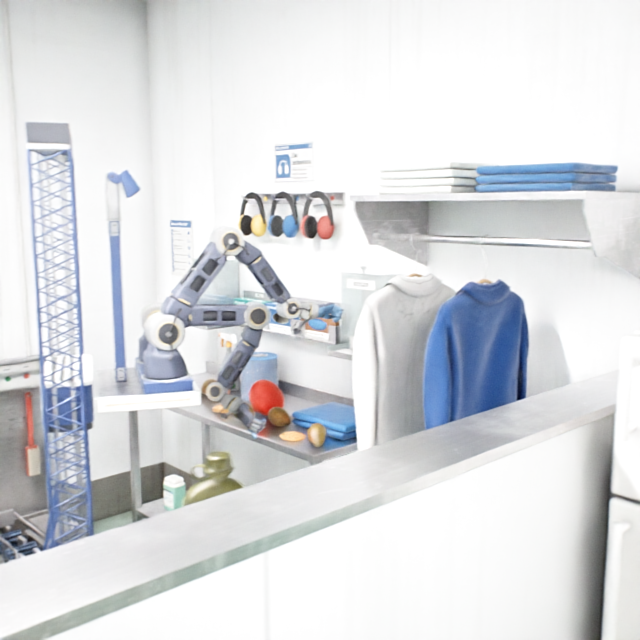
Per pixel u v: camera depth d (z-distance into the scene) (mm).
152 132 4112
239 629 1102
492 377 2350
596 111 2265
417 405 2548
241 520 1121
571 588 1808
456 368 2156
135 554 1013
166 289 4186
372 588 1298
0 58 3541
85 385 2334
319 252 3233
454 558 1457
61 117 3770
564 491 1728
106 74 3904
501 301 2319
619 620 1710
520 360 2426
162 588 958
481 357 2294
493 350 2347
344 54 2998
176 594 1017
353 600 1268
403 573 1353
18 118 3629
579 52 2283
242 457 3825
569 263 2384
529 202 2464
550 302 2448
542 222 2438
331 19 3029
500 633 1608
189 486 4232
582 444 1761
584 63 2276
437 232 2755
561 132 2355
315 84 3138
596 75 2252
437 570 1423
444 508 1415
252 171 3510
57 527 3615
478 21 2530
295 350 3424
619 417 1594
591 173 2060
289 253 3380
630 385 1575
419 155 2777
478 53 2544
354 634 1280
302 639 1195
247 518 1128
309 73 3157
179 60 3847
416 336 2501
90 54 3834
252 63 3423
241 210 3487
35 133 2121
